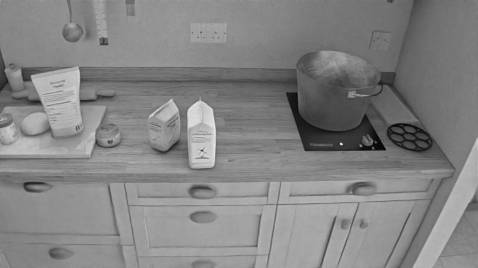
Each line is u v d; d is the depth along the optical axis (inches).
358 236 61.91
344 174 51.72
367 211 58.65
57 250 58.36
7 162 48.88
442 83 56.45
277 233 59.78
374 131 59.21
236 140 55.74
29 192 50.32
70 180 48.87
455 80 53.22
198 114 47.72
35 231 56.54
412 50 65.06
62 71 48.81
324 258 64.48
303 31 65.95
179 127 53.76
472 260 83.70
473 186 53.81
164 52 66.23
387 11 64.81
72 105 51.06
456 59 52.87
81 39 63.59
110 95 62.14
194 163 49.56
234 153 53.36
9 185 51.10
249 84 69.04
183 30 64.29
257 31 65.38
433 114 58.96
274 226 58.81
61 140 52.23
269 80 69.93
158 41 65.02
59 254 58.18
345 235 61.46
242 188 54.29
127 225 56.47
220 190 54.20
